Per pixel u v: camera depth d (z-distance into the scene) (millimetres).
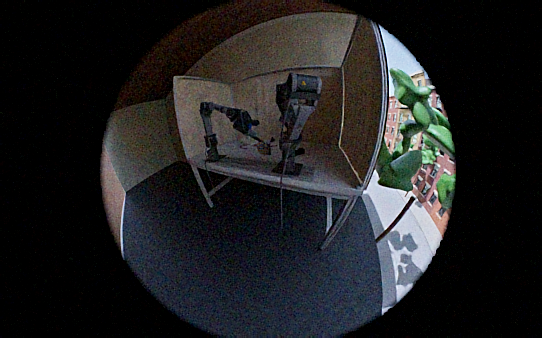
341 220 510
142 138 1625
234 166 621
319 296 384
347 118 740
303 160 686
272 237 900
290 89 219
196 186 1665
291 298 401
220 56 978
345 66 557
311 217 1091
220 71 1133
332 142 1090
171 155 2894
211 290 387
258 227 1005
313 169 537
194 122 854
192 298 265
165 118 2290
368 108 349
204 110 526
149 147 1955
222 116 1204
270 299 398
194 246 706
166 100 1983
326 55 675
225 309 277
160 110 1987
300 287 473
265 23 554
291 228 985
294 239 870
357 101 467
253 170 569
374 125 316
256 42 773
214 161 676
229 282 486
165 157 2653
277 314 291
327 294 384
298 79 195
